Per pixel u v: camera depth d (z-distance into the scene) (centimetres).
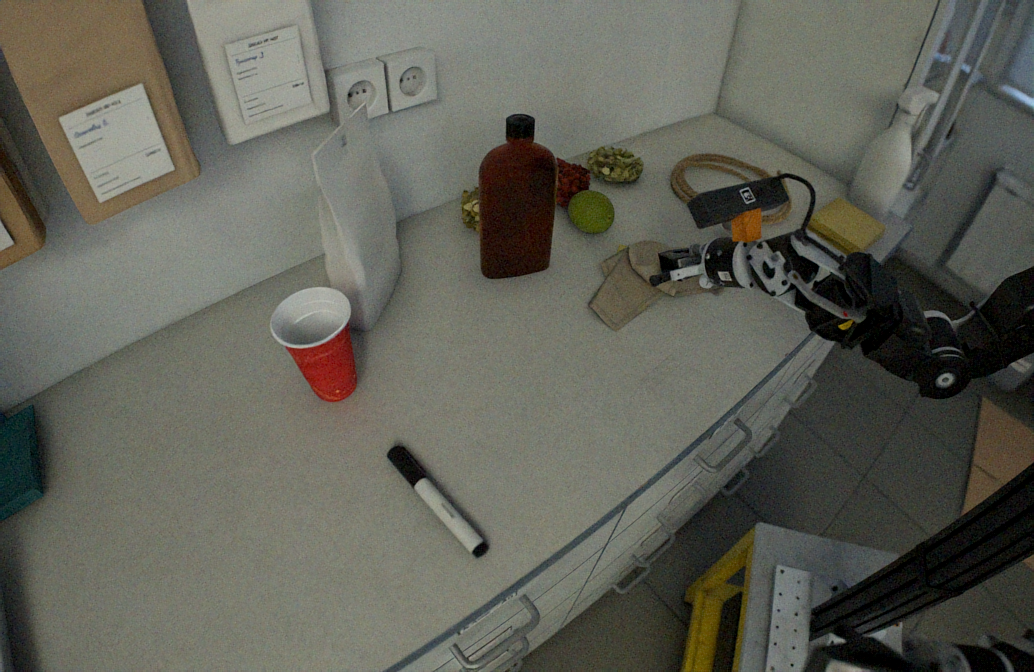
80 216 46.7
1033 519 35.2
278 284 67.1
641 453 50.7
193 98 47.8
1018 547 38.2
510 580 42.1
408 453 49.3
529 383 56.6
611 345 60.4
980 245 176.7
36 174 41.0
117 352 58.4
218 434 51.0
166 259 56.9
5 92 34.6
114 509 44.2
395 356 58.9
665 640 114.6
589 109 86.7
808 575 79.5
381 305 62.5
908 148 72.2
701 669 97.0
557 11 69.2
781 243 45.3
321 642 37.8
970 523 45.4
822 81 86.2
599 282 67.8
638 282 66.5
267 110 47.9
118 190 38.4
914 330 42.4
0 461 45.3
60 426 50.3
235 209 59.3
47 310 49.5
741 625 78.3
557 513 46.4
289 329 50.3
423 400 54.8
